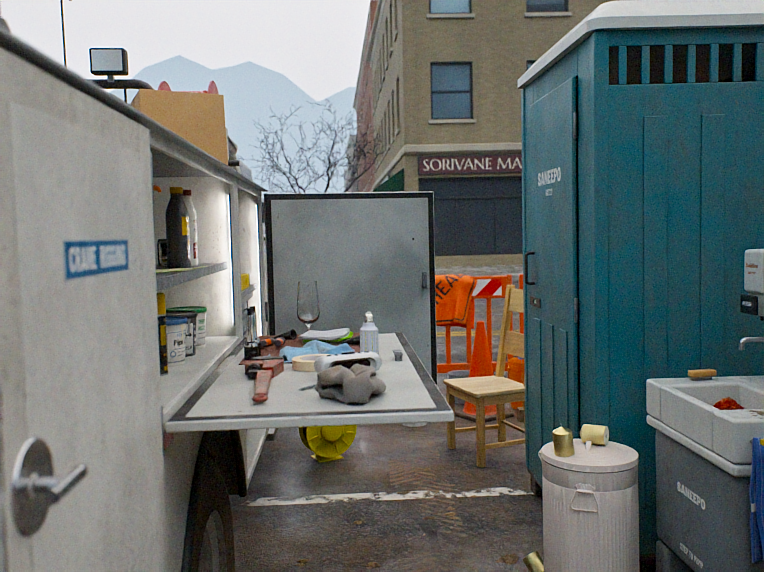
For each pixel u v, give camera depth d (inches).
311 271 133.61
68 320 34.78
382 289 136.74
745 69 142.76
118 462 41.86
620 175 112.34
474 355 219.86
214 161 77.51
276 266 132.15
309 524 142.05
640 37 111.24
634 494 101.87
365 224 135.35
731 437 80.90
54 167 33.64
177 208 83.26
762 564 81.87
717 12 110.76
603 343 113.45
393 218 136.47
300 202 132.49
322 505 151.73
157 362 51.33
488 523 140.48
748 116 112.82
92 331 38.04
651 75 145.34
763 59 112.41
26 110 30.86
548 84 135.88
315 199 133.06
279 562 126.09
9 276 28.93
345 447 183.11
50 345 32.59
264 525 142.18
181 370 74.80
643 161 112.39
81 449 36.09
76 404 35.55
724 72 144.87
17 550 29.14
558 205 128.57
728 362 114.98
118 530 41.63
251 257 132.41
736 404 94.05
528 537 133.81
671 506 98.04
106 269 40.48
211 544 86.12
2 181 28.59
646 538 115.99
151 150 68.03
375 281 136.36
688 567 100.90
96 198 39.26
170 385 67.36
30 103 31.43
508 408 229.88
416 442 195.14
